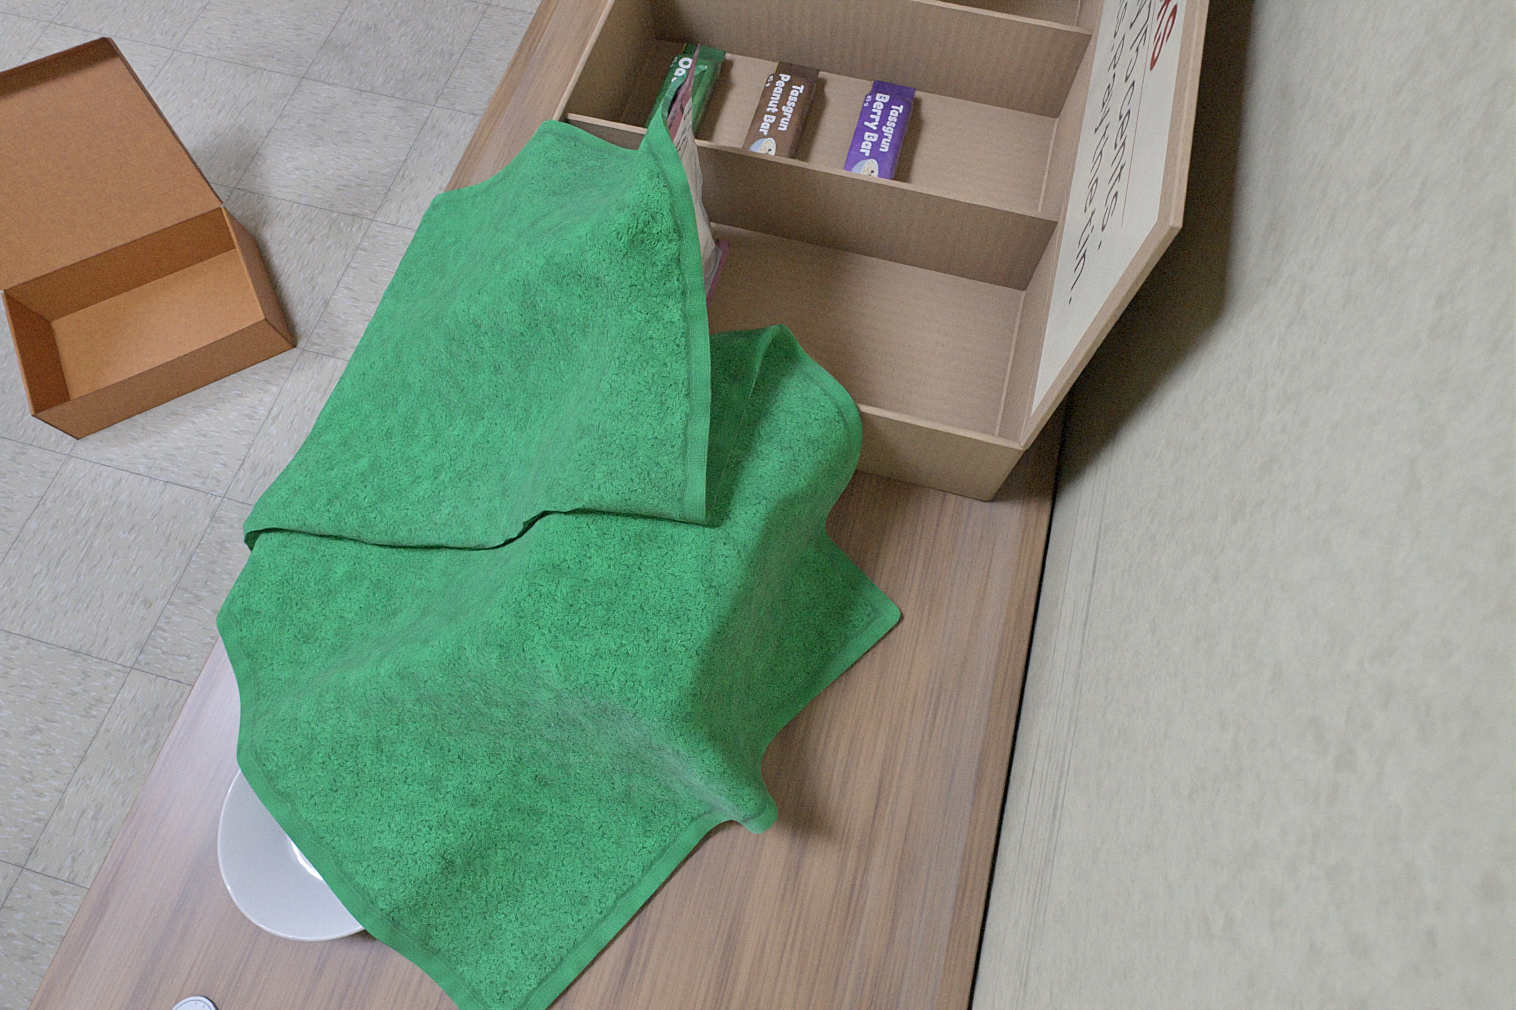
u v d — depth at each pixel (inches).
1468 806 5.48
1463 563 6.06
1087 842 11.83
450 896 15.19
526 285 15.52
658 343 14.38
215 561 54.35
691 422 14.25
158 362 59.55
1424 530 6.55
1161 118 11.30
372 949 15.52
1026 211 18.05
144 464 56.82
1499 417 6.07
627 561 14.26
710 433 15.13
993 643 17.50
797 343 16.66
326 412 19.33
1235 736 8.58
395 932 14.81
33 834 48.52
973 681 17.23
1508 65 6.98
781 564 16.15
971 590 17.91
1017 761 16.55
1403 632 6.49
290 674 17.04
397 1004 15.20
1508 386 6.06
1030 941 13.13
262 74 69.30
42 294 58.72
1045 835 13.72
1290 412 9.14
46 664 52.02
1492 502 5.93
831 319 20.12
